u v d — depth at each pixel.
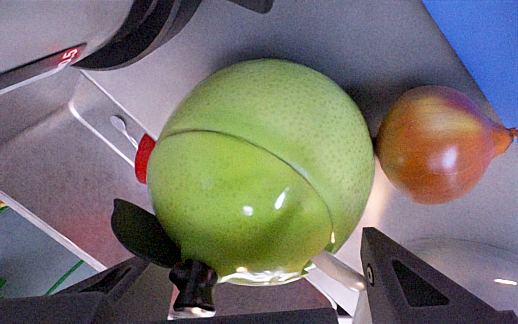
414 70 0.130
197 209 0.102
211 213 0.101
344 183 0.108
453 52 0.120
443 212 0.171
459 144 0.103
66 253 1.661
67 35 0.107
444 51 0.121
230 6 0.143
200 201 0.101
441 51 0.122
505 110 0.123
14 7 0.084
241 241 0.102
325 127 0.107
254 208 0.098
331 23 0.131
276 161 0.097
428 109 0.107
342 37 0.133
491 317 0.091
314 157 0.102
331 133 0.107
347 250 0.227
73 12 0.101
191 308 0.098
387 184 0.174
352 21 0.127
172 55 0.174
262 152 0.097
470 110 0.106
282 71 0.116
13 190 0.472
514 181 0.144
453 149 0.103
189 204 0.103
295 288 0.370
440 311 0.094
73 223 0.506
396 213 0.185
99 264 0.514
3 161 0.474
